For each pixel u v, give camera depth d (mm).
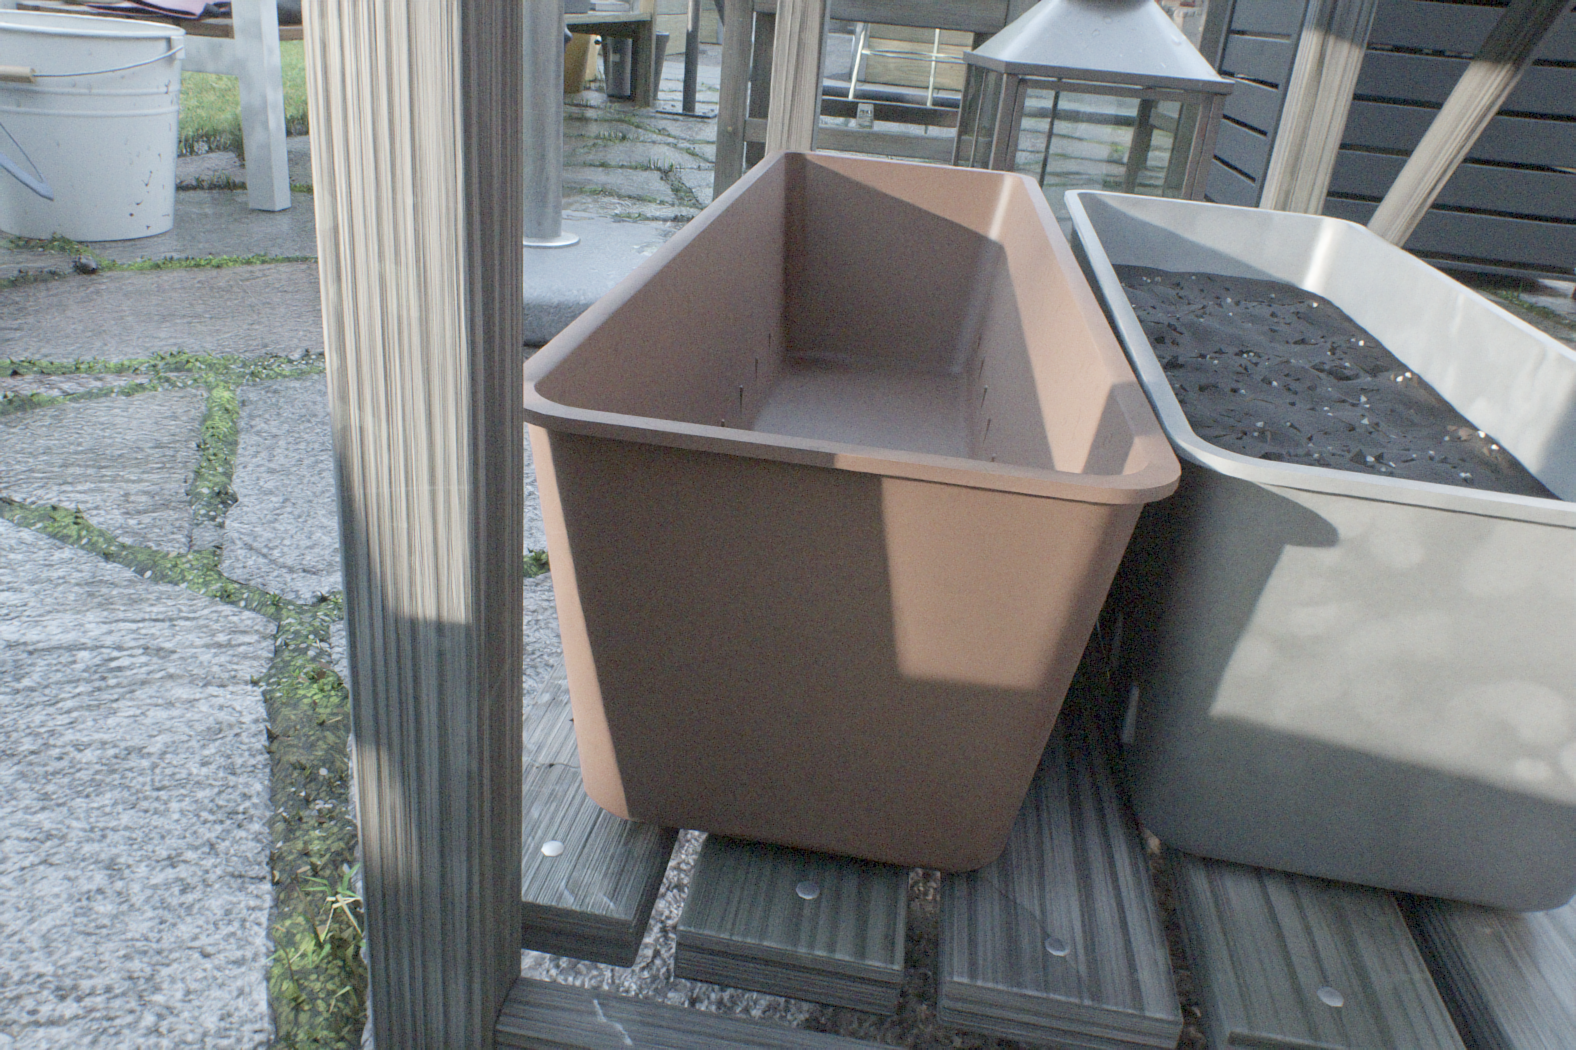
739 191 650
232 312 1307
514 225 264
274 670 673
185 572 758
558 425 301
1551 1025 346
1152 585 380
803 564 318
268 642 700
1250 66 2267
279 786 578
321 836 549
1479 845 363
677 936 352
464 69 227
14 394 1006
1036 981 344
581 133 2990
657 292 459
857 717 341
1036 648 320
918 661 328
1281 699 350
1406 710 344
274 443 975
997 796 349
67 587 737
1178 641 354
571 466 313
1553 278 2049
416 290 246
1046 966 350
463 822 301
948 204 827
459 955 320
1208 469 325
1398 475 432
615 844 382
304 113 2688
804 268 852
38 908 497
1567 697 333
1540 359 477
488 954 325
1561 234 2018
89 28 1649
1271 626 338
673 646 338
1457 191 2017
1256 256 762
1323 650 339
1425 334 588
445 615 277
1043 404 488
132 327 1229
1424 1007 348
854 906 366
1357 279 698
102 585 743
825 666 334
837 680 335
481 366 256
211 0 1866
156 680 655
